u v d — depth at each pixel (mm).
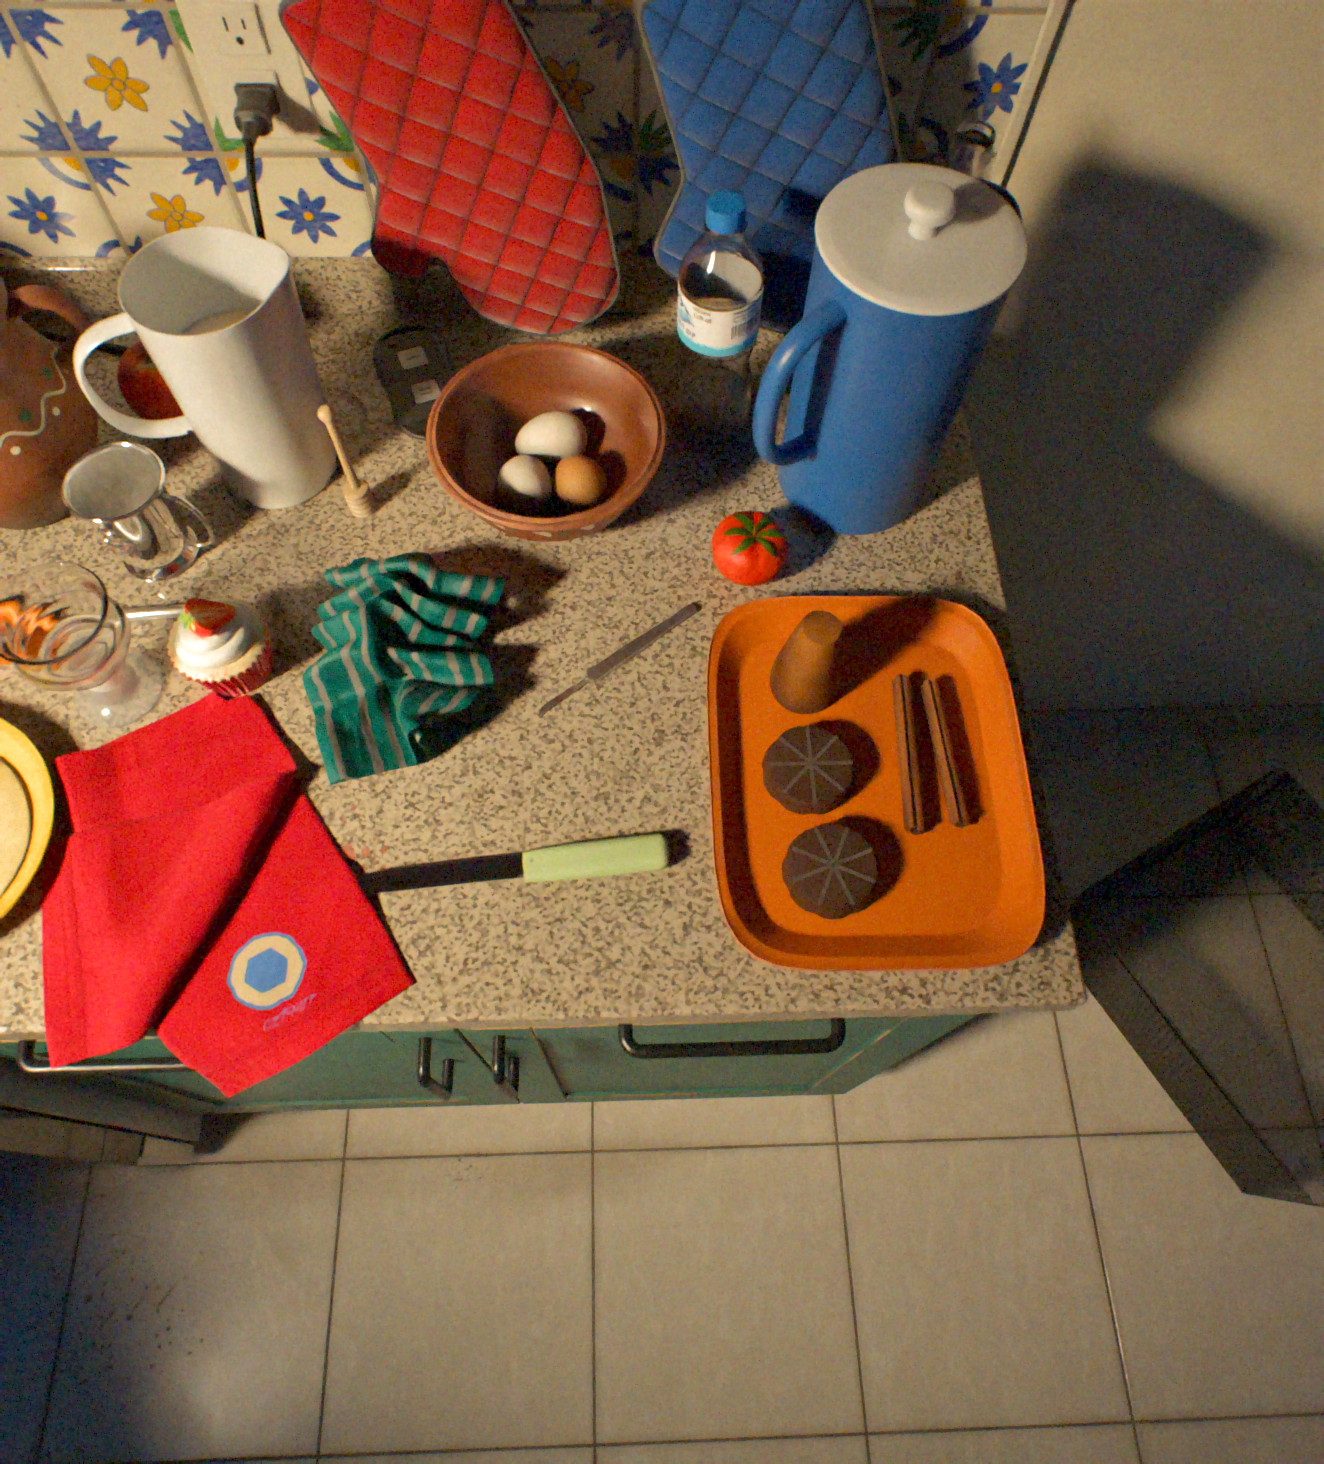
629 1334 1369
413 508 819
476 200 735
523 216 747
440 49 637
